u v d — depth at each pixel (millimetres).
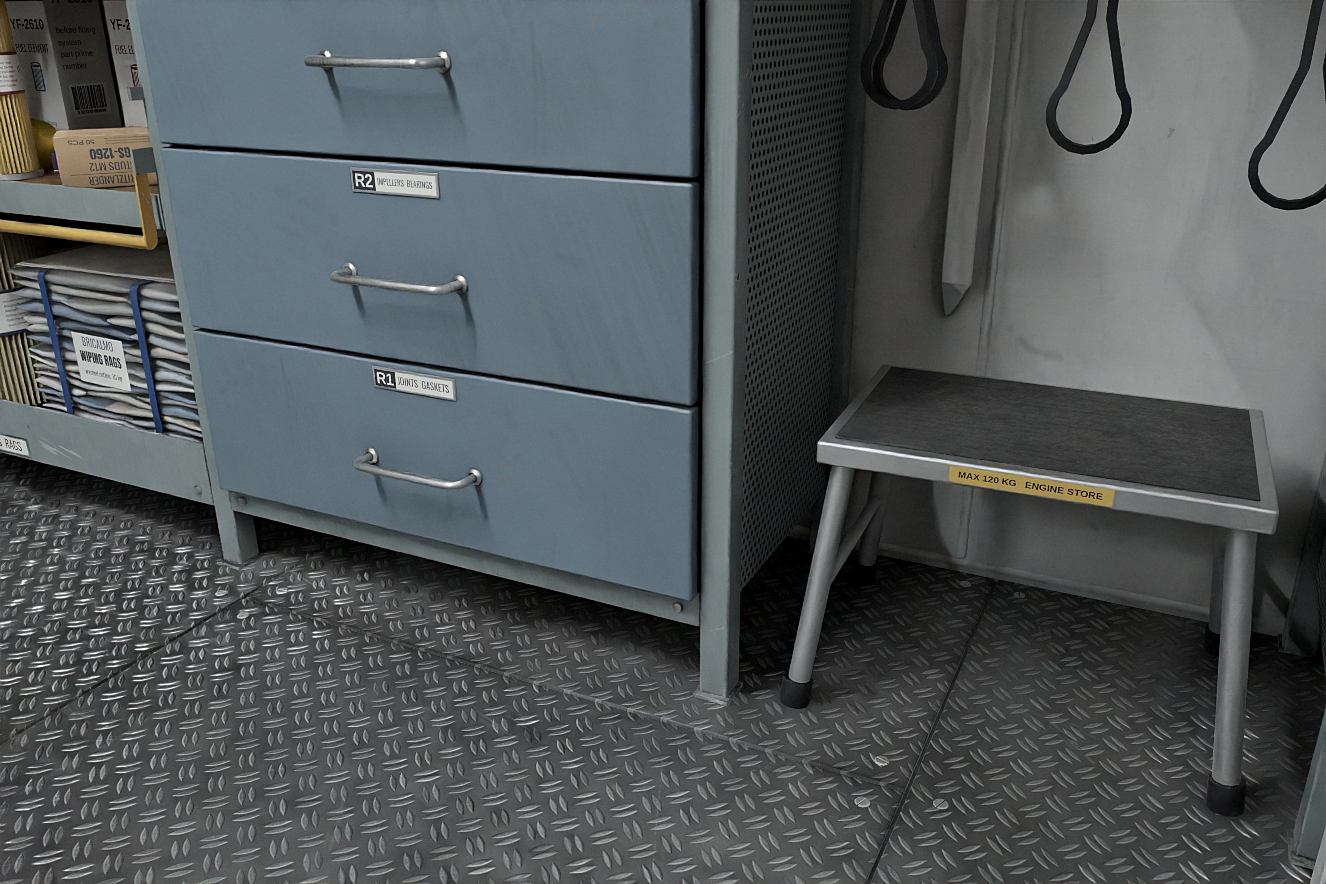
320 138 1195
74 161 1462
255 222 1280
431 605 1438
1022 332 1367
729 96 995
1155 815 1060
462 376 1222
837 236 1383
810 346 1355
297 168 1224
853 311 1445
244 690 1264
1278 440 1279
